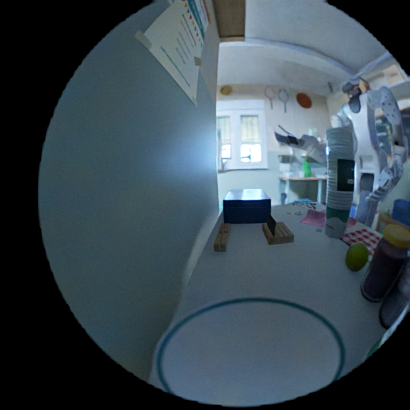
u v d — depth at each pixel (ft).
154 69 0.360
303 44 2.673
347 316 0.250
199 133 1.293
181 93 0.746
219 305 0.410
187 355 0.168
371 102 0.870
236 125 7.670
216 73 1.924
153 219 0.545
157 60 0.343
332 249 0.829
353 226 1.104
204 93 1.333
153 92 0.432
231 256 0.923
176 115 0.739
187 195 1.012
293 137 2.230
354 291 0.370
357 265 0.456
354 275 0.481
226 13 0.748
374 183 1.300
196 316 0.341
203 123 1.418
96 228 0.202
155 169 0.572
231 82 6.844
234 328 0.330
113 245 0.266
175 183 0.806
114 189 0.301
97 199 0.219
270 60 4.483
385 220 2.578
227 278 0.691
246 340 0.271
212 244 1.098
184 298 0.504
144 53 0.223
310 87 6.380
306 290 0.521
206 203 1.598
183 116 0.854
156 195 0.584
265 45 2.989
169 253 0.655
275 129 7.581
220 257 0.910
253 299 0.441
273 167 7.992
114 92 0.193
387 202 3.152
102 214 0.238
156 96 0.468
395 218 2.082
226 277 0.700
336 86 5.132
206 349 0.219
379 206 3.735
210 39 1.083
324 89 6.059
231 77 6.264
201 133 1.365
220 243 0.983
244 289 0.600
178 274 0.712
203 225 1.421
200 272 0.733
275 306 0.395
